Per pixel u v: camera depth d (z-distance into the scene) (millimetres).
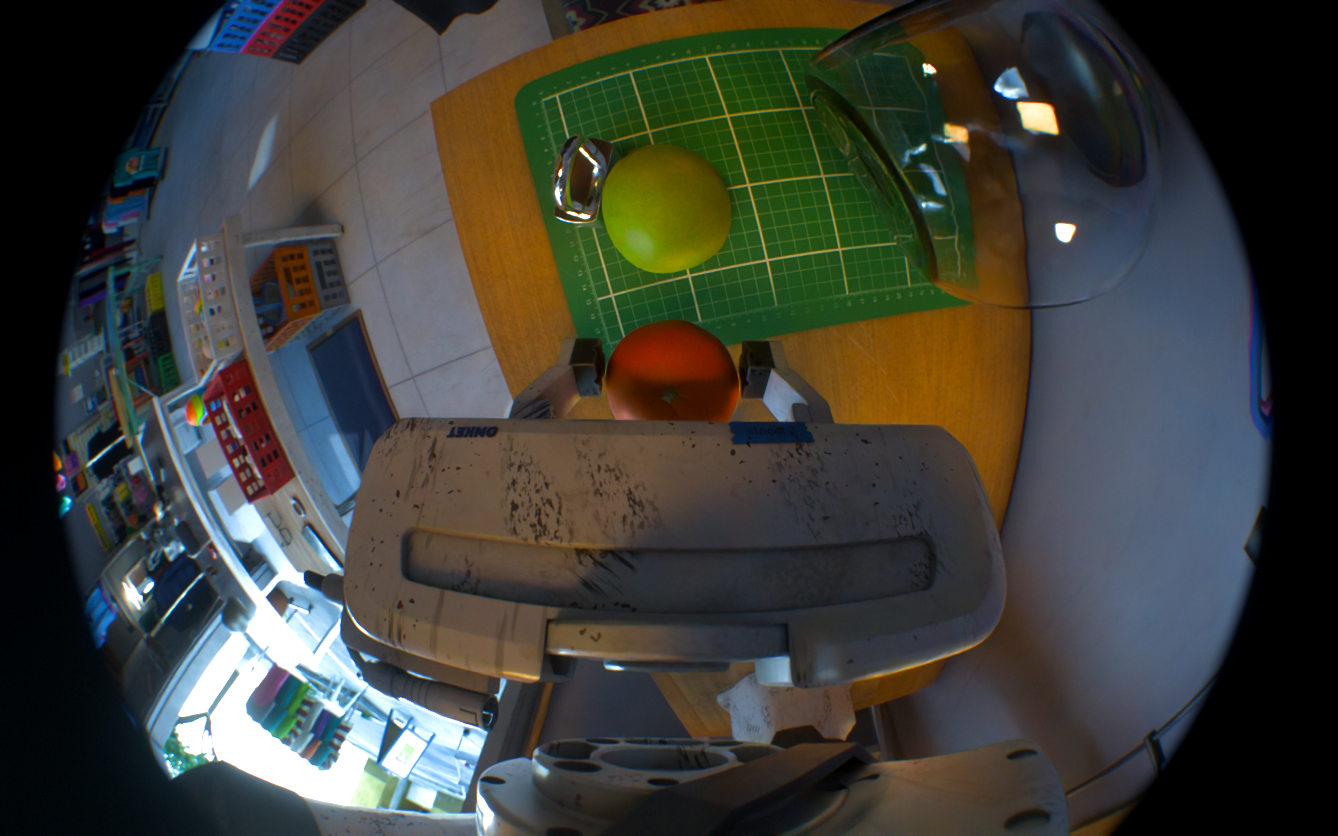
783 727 312
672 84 176
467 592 81
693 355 136
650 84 177
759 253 220
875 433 105
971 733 294
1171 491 75
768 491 95
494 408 1233
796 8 139
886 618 69
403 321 1120
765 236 216
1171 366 72
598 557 88
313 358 1181
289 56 471
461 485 96
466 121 189
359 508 90
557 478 98
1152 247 63
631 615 77
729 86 174
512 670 69
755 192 204
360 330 1125
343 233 979
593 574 85
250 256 982
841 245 213
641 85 177
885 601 76
